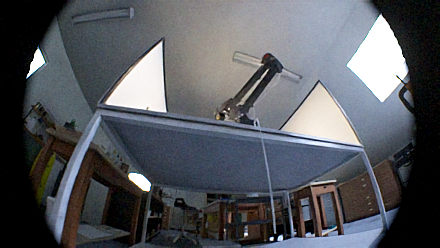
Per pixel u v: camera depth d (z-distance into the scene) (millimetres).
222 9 1306
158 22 1393
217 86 2285
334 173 2661
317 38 1440
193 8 1288
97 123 409
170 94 2419
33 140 725
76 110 2097
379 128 1475
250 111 2756
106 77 1991
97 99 2406
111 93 502
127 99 699
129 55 1728
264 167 874
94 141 2974
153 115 476
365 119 1637
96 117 407
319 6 1060
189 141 615
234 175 1001
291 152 704
